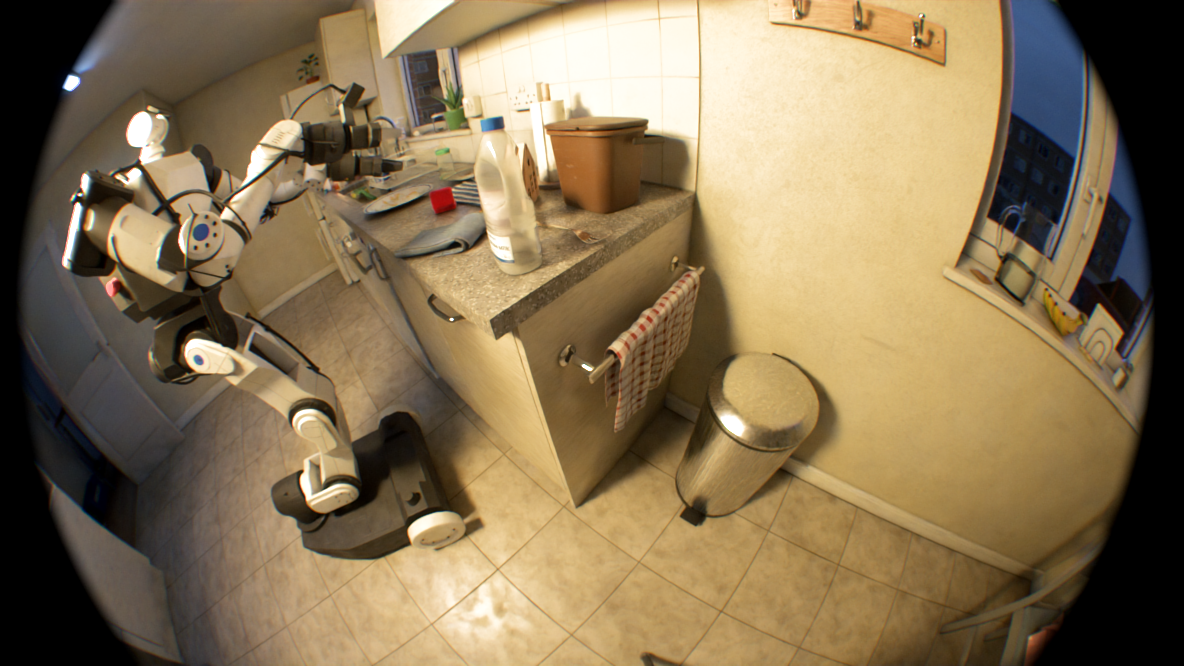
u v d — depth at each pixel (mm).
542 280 473
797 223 613
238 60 931
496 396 788
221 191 443
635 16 544
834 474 856
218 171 412
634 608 719
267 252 2061
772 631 563
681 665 542
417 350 1366
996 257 335
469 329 633
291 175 424
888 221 454
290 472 1050
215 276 272
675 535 899
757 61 464
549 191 816
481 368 736
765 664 477
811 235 603
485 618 697
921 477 578
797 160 537
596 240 554
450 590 764
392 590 731
